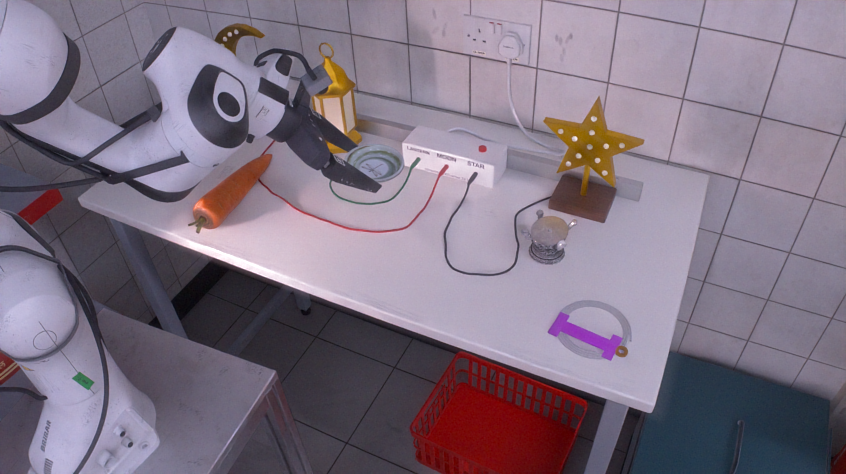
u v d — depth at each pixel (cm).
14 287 64.7
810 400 141.3
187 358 104.8
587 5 116.6
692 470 130.3
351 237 114.9
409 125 135.9
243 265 111.9
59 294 67.2
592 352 94.0
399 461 177.4
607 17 116.4
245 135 75.0
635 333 96.5
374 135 139.7
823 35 100.5
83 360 79.2
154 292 146.4
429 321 99.7
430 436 182.7
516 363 94.5
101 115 166.2
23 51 53.6
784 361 148.3
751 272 137.1
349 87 127.6
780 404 141.1
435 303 102.5
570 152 113.4
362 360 204.5
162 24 170.5
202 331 214.8
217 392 99.6
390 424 186.5
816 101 108.0
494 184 123.8
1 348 64.1
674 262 107.7
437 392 194.6
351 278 107.2
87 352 79.7
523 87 134.1
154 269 144.5
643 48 117.0
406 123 143.0
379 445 181.3
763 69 109.0
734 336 150.6
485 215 118.4
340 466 176.5
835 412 145.1
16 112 57.8
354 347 208.5
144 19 170.2
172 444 92.5
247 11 154.1
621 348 93.8
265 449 180.8
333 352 207.2
